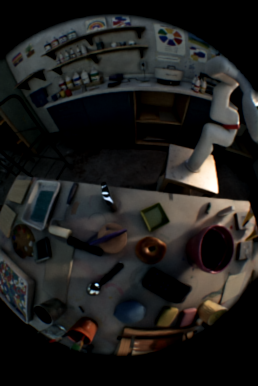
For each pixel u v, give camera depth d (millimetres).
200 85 599
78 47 639
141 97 1262
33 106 1558
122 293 266
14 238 410
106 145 1720
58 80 1129
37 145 1987
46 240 377
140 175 1350
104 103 1015
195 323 116
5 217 472
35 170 1800
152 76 948
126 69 946
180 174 588
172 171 607
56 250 367
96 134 1452
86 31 427
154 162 1412
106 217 409
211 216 328
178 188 855
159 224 355
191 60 571
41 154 2018
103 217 411
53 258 352
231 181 1049
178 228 340
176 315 179
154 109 1268
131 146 1626
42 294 273
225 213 283
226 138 319
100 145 1746
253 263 144
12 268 285
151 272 274
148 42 549
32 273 323
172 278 241
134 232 365
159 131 1462
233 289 137
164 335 124
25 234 417
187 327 113
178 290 211
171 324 158
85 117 1218
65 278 308
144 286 257
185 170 595
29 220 452
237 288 126
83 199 464
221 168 1174
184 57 578
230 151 1004
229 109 241
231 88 169
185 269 266
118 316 202
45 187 534
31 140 1808
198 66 598
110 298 261
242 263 184
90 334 136
